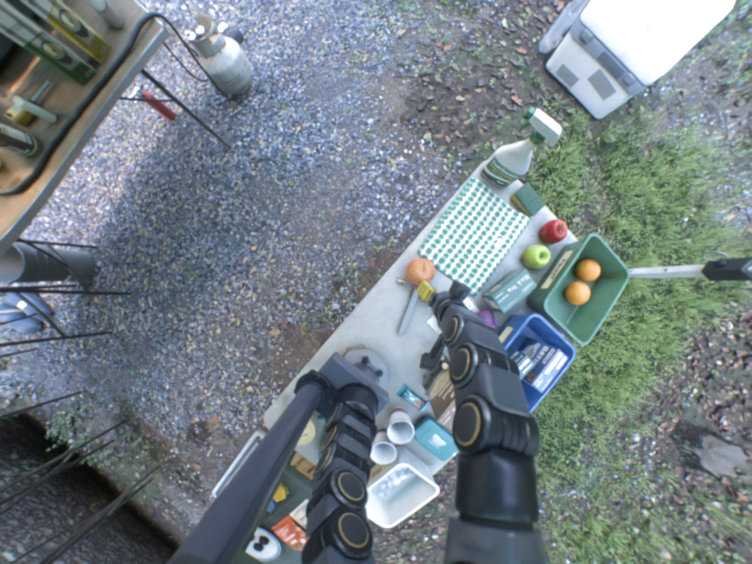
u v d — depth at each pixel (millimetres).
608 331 1354
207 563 130
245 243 1425
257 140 1397
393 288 678
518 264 671
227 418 1468
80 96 668
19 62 667
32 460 1372
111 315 1456
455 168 1396
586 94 1269
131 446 1415
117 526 1379
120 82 665
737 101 1345
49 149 666
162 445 1483
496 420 140
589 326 589
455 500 127
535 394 595
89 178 1419
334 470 260
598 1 934
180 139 1405
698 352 1398
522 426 142
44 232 1440
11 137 631
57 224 1431
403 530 1471
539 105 1367
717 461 1341
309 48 1378
